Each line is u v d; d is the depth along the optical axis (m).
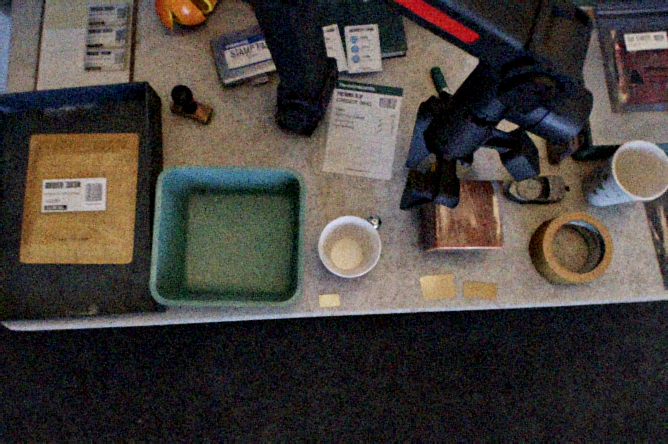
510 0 0.381
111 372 1.444
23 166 0.756
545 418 1.403
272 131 0.764
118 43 0.784
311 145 0.759
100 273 0.730
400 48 0.756
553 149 0.727
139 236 0.737
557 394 1.411
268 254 0.734
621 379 1.413
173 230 0.699
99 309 0.723
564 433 1.396
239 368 1.439
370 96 0.768
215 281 0.730
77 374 1.445
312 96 0.614
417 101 0.766
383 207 0.744
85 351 1.454
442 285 0.725
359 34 0.759
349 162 0.754
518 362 1.425
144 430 1.420
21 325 0.730
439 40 0.779
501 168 0.748
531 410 1.406
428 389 1.420
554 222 0.687
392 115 0.763
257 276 0.730
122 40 0.783
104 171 0.735
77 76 0.779
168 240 0.685
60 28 0.791
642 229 0.731
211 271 0.733
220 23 0.790
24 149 0.759
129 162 0.747
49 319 0.711
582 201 0.739
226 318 0.727
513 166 0.547
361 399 1.420
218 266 0.733
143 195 0.745
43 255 0.732
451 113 0.517
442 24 0.393
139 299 0.724
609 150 0.700
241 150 0.760
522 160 0.538
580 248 0.729
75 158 0.738
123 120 0.762
